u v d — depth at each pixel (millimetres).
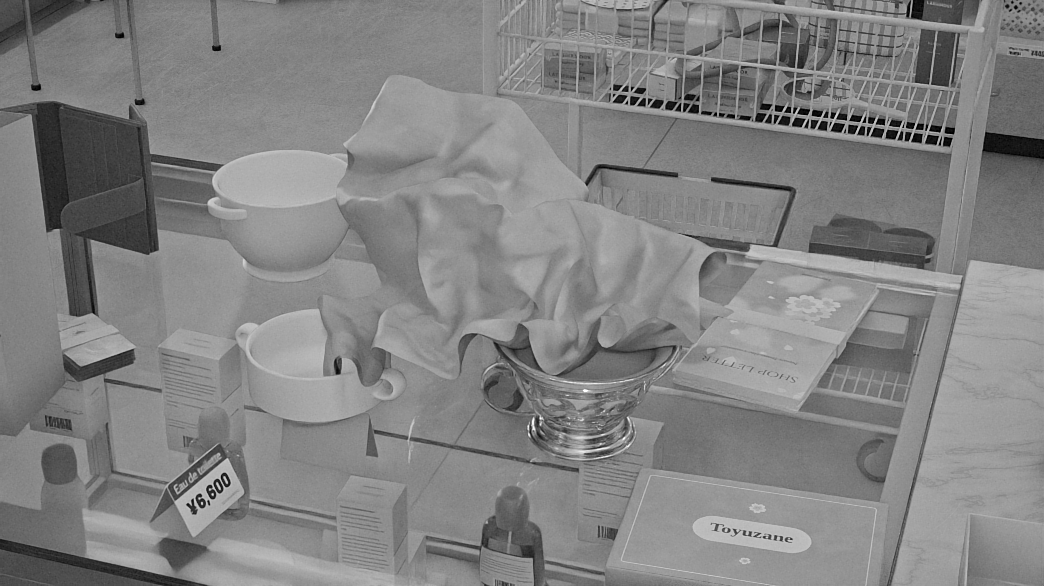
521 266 1238
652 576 1105
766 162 4055
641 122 4261
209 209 1455
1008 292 1503
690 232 3723
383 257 1313
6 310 1252
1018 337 1433
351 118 4261
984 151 4128
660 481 1196
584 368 1314
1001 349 1415
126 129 1495
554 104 4358
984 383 1367
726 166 4032
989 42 2928
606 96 4409
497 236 1236
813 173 4003
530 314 1250
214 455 1206
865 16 2538
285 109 4307
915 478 1254
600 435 1266
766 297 1463
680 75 2743
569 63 2750
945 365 1392
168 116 4259
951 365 1391
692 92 4240
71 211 1466
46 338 1315
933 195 3904
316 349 1368
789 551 1127
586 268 1262
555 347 1240
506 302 1260
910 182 3965
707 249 1259
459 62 4611
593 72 2748
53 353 1327
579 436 1264
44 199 1565
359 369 1266
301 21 4882
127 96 4371
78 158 1533
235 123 4225
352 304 1302
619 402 1236
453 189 1249
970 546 1135
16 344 1274
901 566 1157
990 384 1366
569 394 1223
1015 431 1306
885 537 1144
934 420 1318
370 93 4408
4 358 1253
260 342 1333
